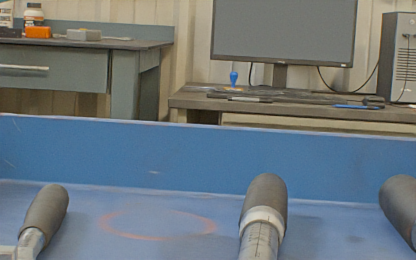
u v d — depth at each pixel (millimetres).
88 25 3007
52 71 2311
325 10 2676
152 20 3031
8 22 2917
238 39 2707
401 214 441
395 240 462
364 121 2309
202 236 448
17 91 3096
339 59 2694
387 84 2569
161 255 407
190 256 408
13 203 501
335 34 2684
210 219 489
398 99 2433
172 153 549
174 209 510
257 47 2706
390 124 2294
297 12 2683
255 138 544
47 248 408
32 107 3091
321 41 2690
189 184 551
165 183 552
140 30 2997
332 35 2685
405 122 2288
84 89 2312
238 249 426
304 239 454
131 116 2318
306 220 499
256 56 2710
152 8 3026
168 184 552
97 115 3073
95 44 2257
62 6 3046
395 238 466
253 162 546
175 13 3014
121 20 3039
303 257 417
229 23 2702
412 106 2444
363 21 2982
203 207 520
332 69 2999
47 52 2305
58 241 422
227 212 509
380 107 2350
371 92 3014
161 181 552
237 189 550
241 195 550
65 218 471
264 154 545
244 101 2325
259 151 545
